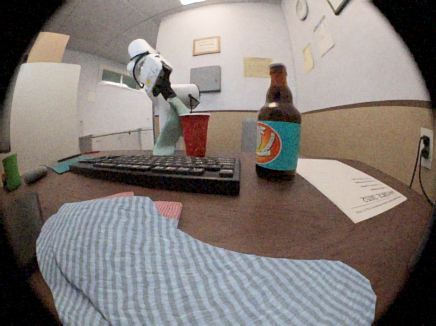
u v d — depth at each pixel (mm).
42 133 272
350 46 267
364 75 269
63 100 368
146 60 296
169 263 59
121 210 75
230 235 96
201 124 314
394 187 110
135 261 50
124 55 1980
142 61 302
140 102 3407
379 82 191
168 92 325
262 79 1260
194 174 169
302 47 812
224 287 51
